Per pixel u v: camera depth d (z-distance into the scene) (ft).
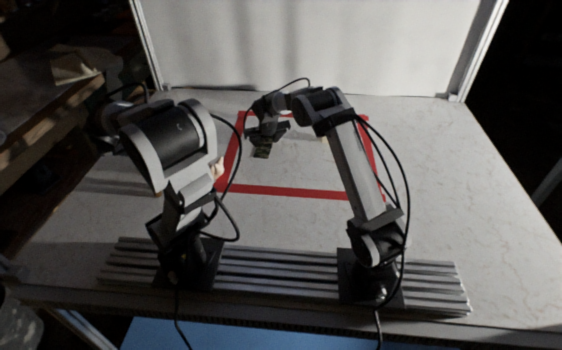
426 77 4.022
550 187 4.827
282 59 4.057
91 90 4.434
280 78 4.239
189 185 1.236
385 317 2.024
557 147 7.853
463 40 3.653
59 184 4.413
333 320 2.013
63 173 4.600
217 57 4.103
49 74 4.597
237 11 3.708
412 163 3.159
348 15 3.612
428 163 3.156
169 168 1.190
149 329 3.955
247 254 2.266
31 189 4.280
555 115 8.975
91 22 6.516
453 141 3.430
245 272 2.158
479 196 2.806
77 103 4.183
